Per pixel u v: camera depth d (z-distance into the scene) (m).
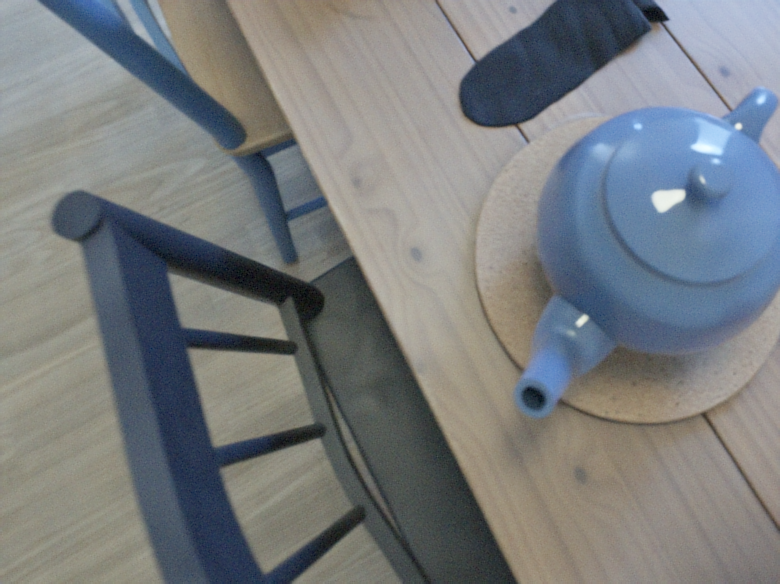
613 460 0.379
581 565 0.358
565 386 0.293
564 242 0.325
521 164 0.439
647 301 0.303
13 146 1.258
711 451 0.381
